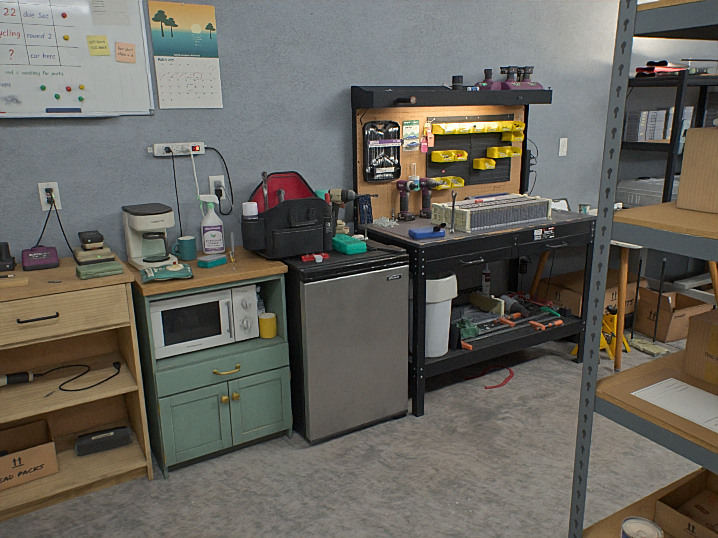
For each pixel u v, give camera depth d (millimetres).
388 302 2727
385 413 2871
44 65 2346
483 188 3610
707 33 1234
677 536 1391
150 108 2576
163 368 2391
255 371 2590
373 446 2714
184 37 2588
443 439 2763
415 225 3125
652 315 3873
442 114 3328
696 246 1038
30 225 2454
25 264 2312
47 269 2347
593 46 3887
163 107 2604
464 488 2416
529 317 3492
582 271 4173
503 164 3645
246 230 2549
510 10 3473
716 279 3821
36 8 2294
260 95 2822
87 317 2203
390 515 2265
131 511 2316
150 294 2273
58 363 2594
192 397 2465
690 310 3789
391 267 2690
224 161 2791
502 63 3532
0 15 2244
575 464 1348
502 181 3663
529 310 3634
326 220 2658
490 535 2158
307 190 2886
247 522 2241
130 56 2491
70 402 2261
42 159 2423
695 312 3811
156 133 2622
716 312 1337
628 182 4218
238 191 2872
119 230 2634
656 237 1099
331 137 3063
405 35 3153
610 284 3868
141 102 2553
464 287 3786
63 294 2144
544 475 2495
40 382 2420
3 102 2306
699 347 1304
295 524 2225
